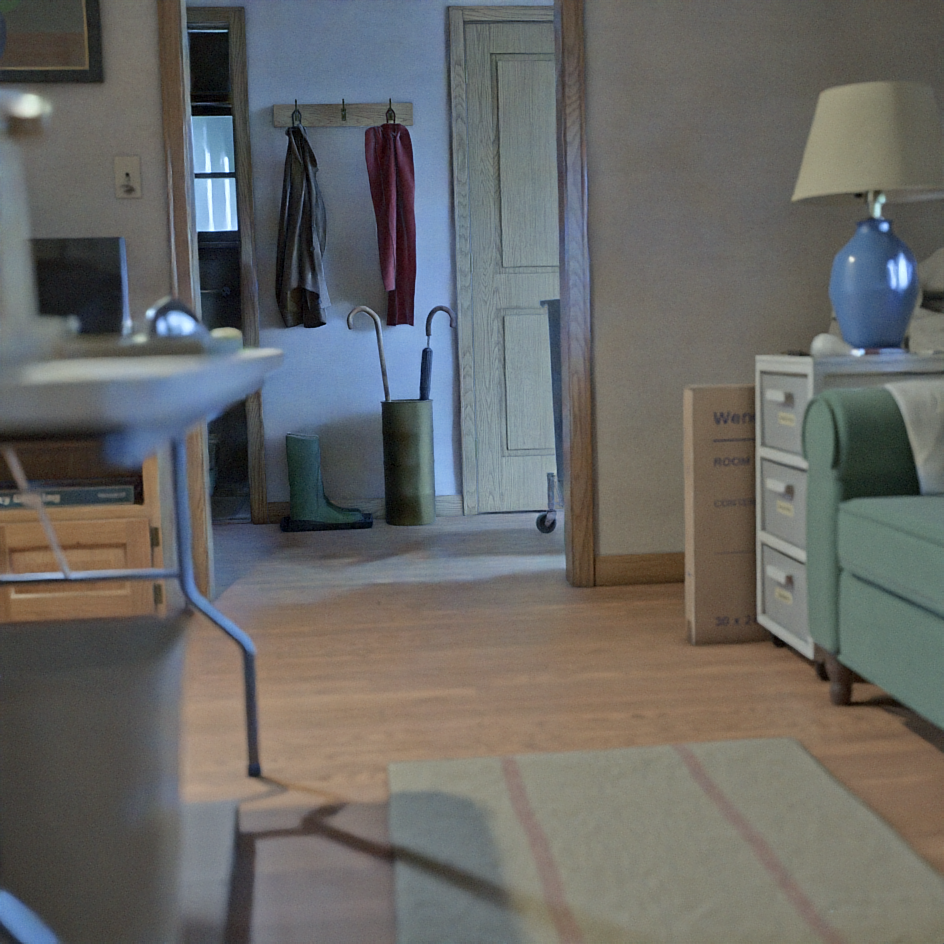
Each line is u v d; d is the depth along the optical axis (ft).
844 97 8.948
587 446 12.490
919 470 7.886
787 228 12.526
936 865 5.952
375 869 6.084
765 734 7.930
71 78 11.636
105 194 11.857
